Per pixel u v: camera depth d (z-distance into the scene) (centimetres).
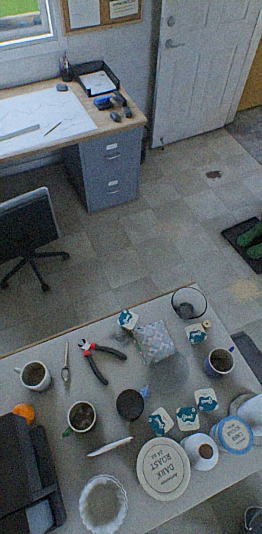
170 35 226.5
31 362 96.6
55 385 101.8
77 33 217.6
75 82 232.9
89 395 100.1
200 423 95.5
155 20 233.1
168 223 256.2
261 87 325.4
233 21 238.9
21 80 229.8
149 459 76.3
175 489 73.0
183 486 73.3
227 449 79.8
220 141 313.7
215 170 290.5
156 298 119.0
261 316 211.2
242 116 336.6
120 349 108.1
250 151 304.9
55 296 220.7
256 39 265.1
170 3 209.6
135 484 87.3
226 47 254.4
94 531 75.0
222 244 244.2
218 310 213.8
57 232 183.3
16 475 61.6
